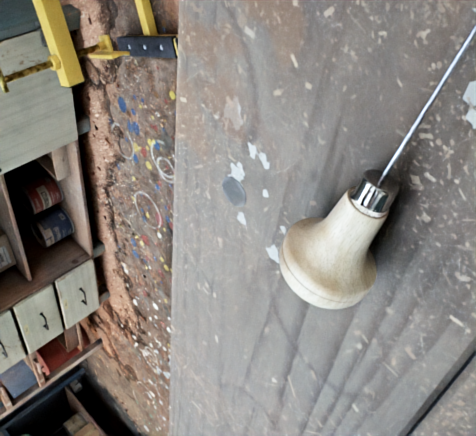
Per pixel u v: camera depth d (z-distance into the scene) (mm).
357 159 204
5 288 2578
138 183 2239
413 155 185
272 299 294
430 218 192
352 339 259
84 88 2186
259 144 242
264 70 218
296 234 208
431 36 160
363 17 174
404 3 162
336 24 183
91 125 2267
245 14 211
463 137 168
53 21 1411
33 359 3207
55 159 2328
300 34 196
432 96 160
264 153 242
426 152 181
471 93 160
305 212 240
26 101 1932
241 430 415
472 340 204
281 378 329
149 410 3741
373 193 179
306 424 333
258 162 248
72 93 2254
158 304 2699
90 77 2114
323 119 207
